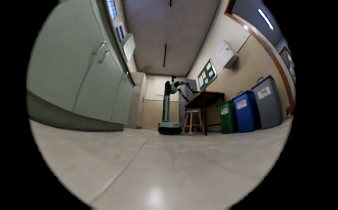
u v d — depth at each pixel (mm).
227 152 225
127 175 121
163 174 150
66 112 260
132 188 77
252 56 588
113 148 297
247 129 467
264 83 320
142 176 131
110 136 538
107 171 109
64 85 222
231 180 55
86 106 407
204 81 2147
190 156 288
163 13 1452
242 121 568
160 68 3547
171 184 103
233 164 115
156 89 3611
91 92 461
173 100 3428
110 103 743
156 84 3716
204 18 1383
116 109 876
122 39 1360
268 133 145
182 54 2720
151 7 1297
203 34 1849
